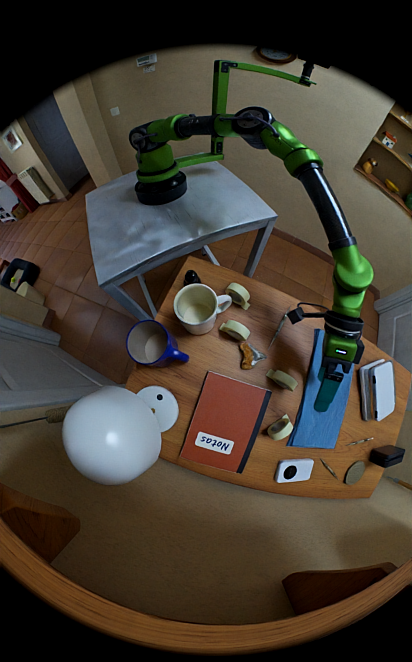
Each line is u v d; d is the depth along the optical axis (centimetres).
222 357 40.2
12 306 72.8
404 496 33.1
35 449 16.9
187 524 19.9
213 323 37.2
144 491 24.1
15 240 132.7
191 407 38.4
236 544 17.5
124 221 41.2
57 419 25.5
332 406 38.7
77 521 9.4
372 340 128.4
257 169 81.5
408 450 54.9
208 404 37.5
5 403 18.0
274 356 40.7
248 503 30.8
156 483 28.0
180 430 37.6
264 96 25.0
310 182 16.3
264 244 57.6
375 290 130.2
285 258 134.4
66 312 120.6
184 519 20.9
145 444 16.4
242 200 43.7
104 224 41.0
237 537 19.3
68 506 12.2
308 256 136.3
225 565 12.6
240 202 43.5
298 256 135.6
